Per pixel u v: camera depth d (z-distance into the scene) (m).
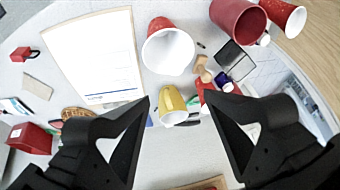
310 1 0.500
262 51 1.566
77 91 0.309
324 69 0.589
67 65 0.234
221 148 0.548
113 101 0.386
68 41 0.192
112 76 0.304
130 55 0.269
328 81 0.563
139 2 0.184
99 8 0.170
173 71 0.201
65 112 0.354
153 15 0.211
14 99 0.218
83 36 0.198
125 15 0.194
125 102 0.391
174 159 0.534
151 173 0.495
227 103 0.065
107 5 0.171
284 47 1.050
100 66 0.269
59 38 0.178
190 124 0.553
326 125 1.637
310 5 0.520
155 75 0.343
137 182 0.467
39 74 0.219
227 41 0.295
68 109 0.346
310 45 0.690
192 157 0.534
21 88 0.217
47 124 0.409
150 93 0.402
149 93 0.401
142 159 0.537
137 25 0.220
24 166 0.405
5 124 0.410
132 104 0.083
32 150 0.429
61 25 0.161
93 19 0.180
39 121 0.375
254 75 2.045
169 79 0.369
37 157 0.475
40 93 0.258
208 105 0.099
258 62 1.761
